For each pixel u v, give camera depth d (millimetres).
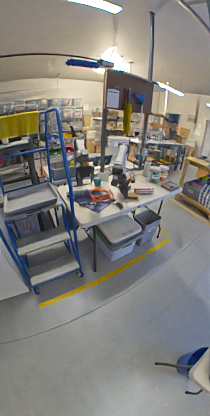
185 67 2143
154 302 1153
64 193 1266
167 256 1626
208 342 724
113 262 1548
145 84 1248
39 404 285
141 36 1305
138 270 1467
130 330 936
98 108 5433
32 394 352
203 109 4139
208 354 287
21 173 3599
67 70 3215
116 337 884
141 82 1213
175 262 1547
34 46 1462
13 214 951
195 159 2322
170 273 1424
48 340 801
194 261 1543
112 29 1178
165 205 2590
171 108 5318
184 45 1253
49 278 1075
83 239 1812
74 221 957
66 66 2866
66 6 560
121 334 907
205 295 1149
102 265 1508
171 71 2644
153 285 1310
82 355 735
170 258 1599
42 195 1194
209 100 3757
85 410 312
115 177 1095
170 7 461
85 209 1082
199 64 1749
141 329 939
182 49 1408
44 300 1107
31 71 2790
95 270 1418
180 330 888
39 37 1195
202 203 2384
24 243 1051
